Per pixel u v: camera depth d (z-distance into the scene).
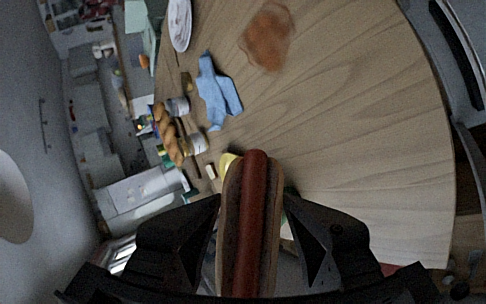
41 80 1.871
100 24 2.831
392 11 0.104
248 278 0.103
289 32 0.211
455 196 0.102
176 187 3.478
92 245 2.258
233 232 0.129
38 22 1.416
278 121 0.295
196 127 0.630
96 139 3.065
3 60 0.675
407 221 0.157
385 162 0.169
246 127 0.377
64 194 2.042
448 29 0.195
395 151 0.156
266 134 0.332
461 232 0.216
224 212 0.127
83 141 2.913
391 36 0.118
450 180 0.106
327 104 0.210
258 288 0.110
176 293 0.051
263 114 0.319
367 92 0.163
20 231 0.306
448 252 0.105
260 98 0.310
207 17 0.343
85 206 2.719
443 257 0.110
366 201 0.203
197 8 0.360
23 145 1.208
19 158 1.077
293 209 0.111
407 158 0.146
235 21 0.282
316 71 0.205
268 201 0.130
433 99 0.107
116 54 2.025
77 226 2.056
